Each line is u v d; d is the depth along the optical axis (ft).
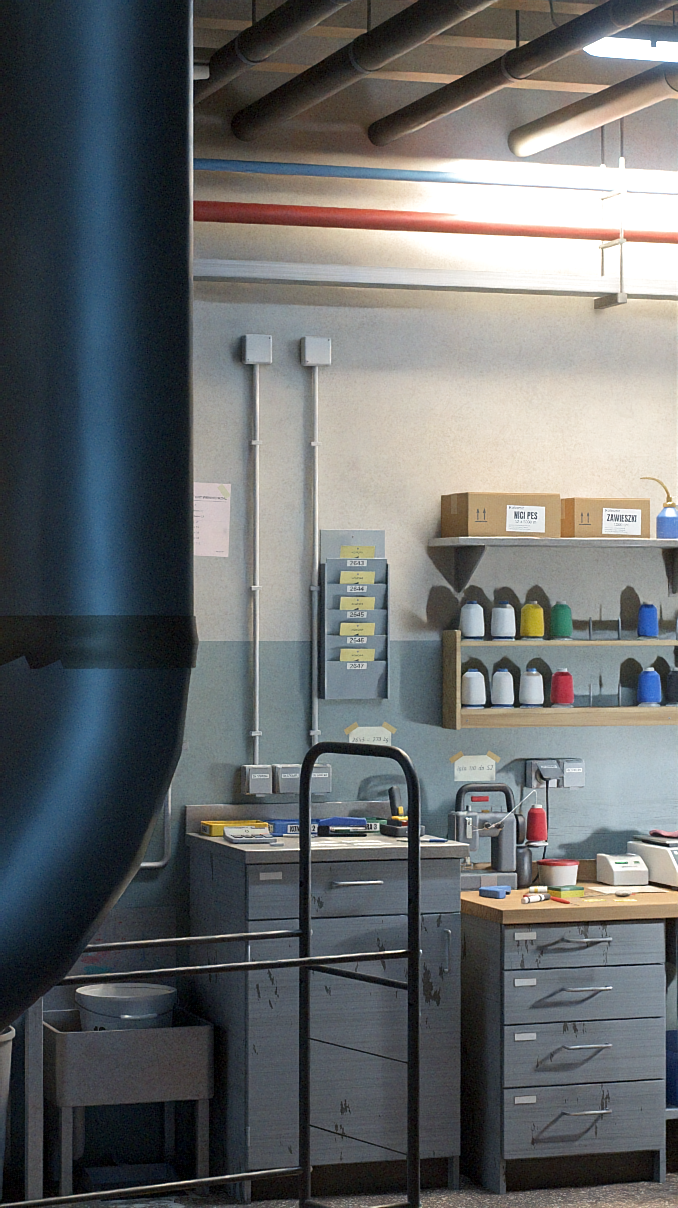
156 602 3.398
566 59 25.884
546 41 22.118
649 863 26.422
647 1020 24.804
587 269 27.085
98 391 3.361
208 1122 24.429
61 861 3.331
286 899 24.054
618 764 27.165
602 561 27.120
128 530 3.373
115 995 25.356
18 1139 25.209
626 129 27.228
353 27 23.603
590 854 27.063
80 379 3.358
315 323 26.173
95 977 19.364
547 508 26.098
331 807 26.130
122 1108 25.526
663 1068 24.852
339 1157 24.199
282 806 25.973
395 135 25.827
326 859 24.088
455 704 26.230
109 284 3.368
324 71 23.207
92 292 3.362
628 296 26.894
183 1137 25.713
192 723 25.762
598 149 27.130
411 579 26.473
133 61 3.386
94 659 3.352
